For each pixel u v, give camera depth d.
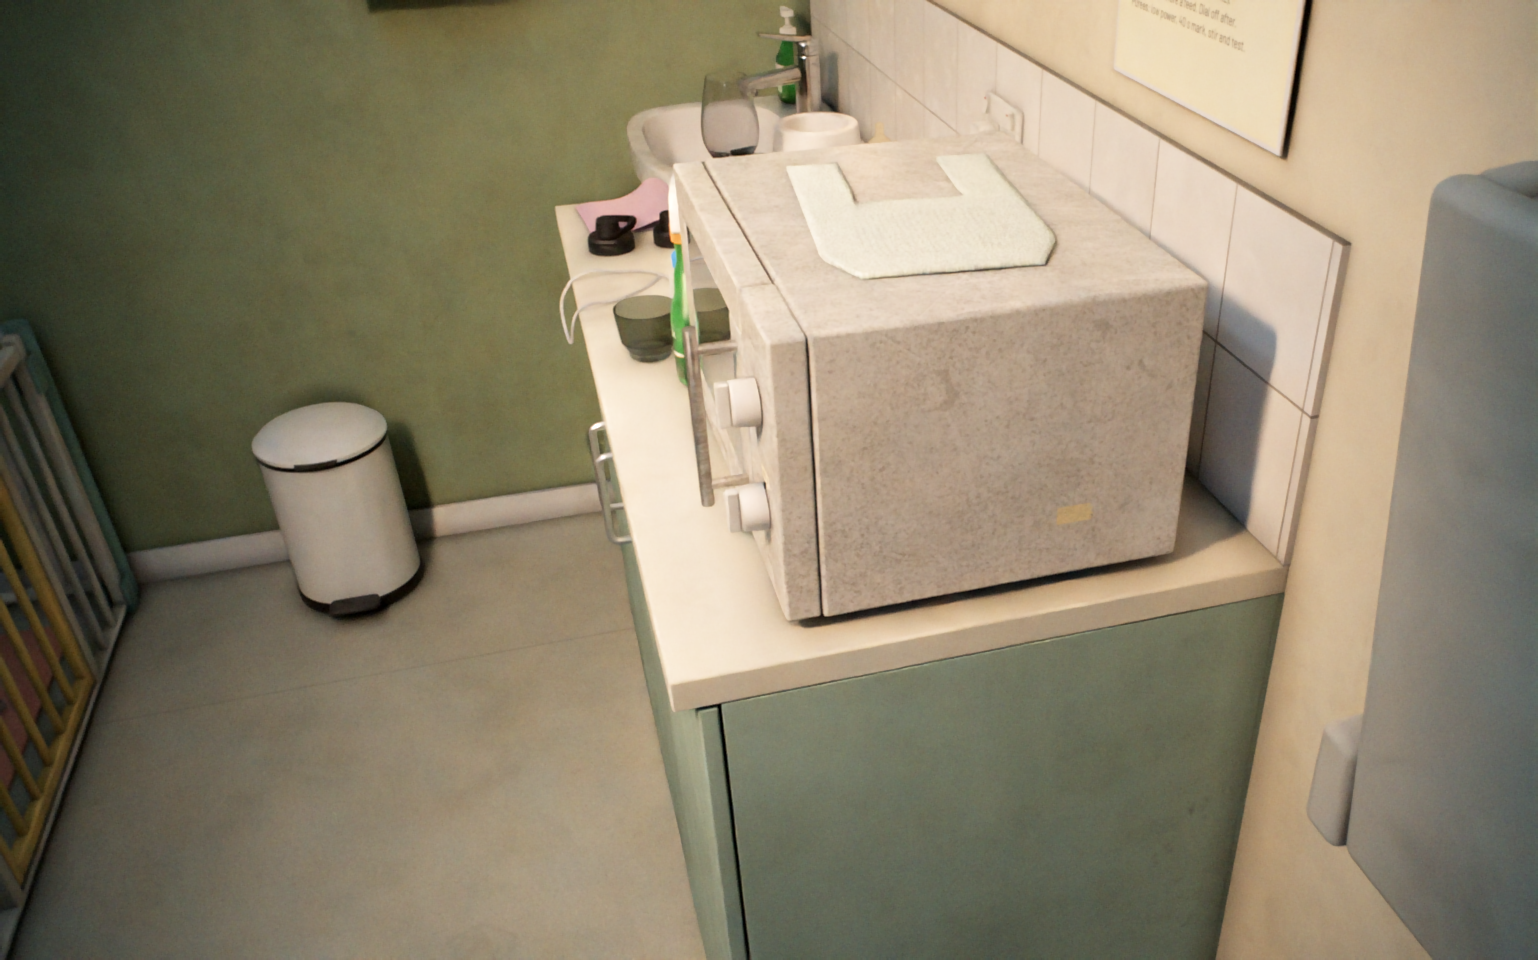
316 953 1.917
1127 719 1.200
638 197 1.994
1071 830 1.261
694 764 1.227
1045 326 0.984
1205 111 1.142
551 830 2.122
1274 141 1.047
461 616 2.628
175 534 2.717
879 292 0.995
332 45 2.322
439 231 2.547
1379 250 0.959
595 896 2.003
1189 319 1.019
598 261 1.810
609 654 2.517
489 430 2.797
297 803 2.182
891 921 1.255
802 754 1.105
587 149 2.546
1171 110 1.223
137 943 1.936
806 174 1.233
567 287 1.747
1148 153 1.265
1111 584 1.132
